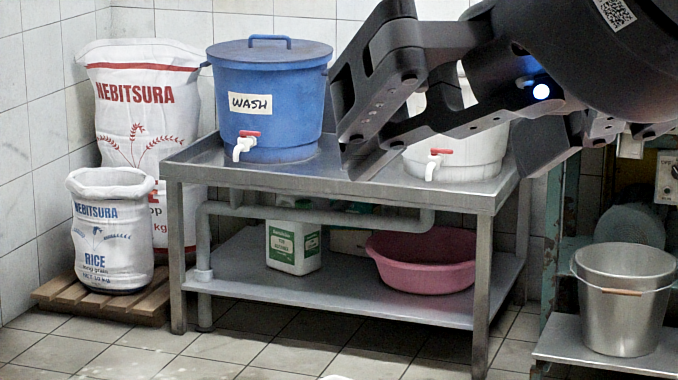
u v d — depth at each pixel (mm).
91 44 3647
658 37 322
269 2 3697
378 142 433
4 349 3330
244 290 3337
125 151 3647
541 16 348
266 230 3467
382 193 3082
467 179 3223
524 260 3562
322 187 3134
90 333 3432
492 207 2994
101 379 3155
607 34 331
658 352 2980
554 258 3186
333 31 3652
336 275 3444
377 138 429
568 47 344
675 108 353
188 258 3720
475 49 372
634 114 355
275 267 3476
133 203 3434
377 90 375
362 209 3550
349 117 398
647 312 2904
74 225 3510
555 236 3170
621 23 325
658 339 2984
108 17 3870
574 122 458
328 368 3218
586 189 3521
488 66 373
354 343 3369
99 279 3490
